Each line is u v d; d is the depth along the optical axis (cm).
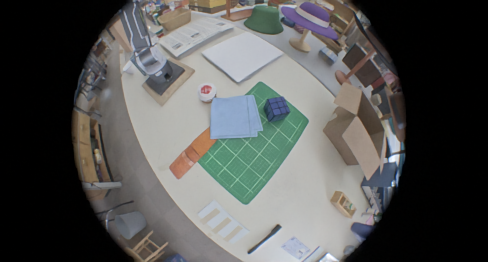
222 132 33.3
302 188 30.3
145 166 96.5
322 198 29.0
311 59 47.7
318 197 29.2
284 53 47.3
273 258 22.2
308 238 24.3
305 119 36.7
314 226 25.8
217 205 27.8
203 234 80.0
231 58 41.6
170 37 46.0
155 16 48.5
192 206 27.9
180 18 49.3
